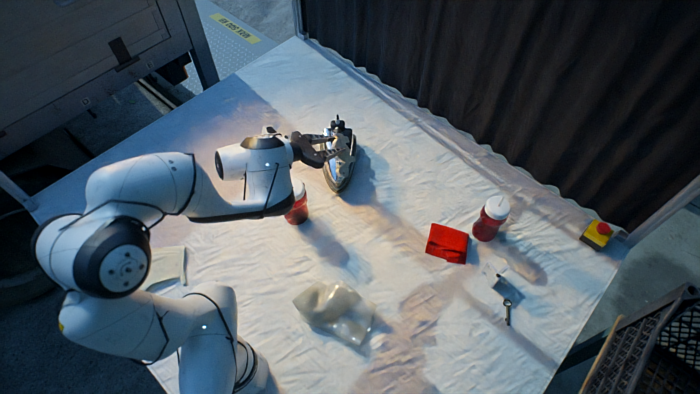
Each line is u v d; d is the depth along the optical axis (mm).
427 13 1434
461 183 1524
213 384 794
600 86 1160
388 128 1666
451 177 1539
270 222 1421
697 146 1092
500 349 1204
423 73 1607
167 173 701
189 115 1686
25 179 1628
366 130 1658
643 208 1328
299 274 1319
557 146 1382
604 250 1385
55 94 1486
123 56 1593
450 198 1488
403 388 1142
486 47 1346
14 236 1752
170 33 1696
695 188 1120
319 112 1708
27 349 1879
